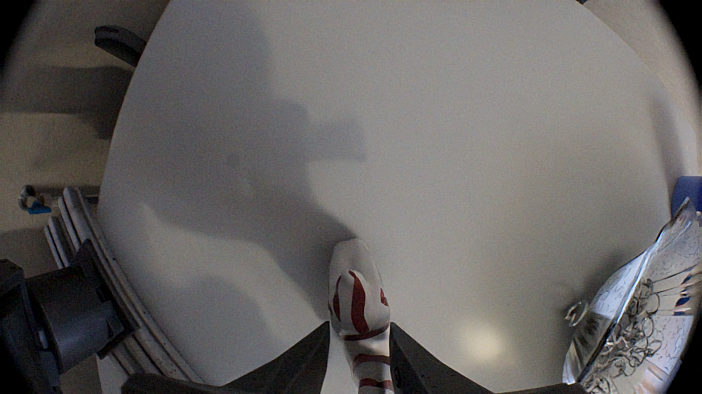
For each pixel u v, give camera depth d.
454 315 0.160
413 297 0.161
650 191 0.153
